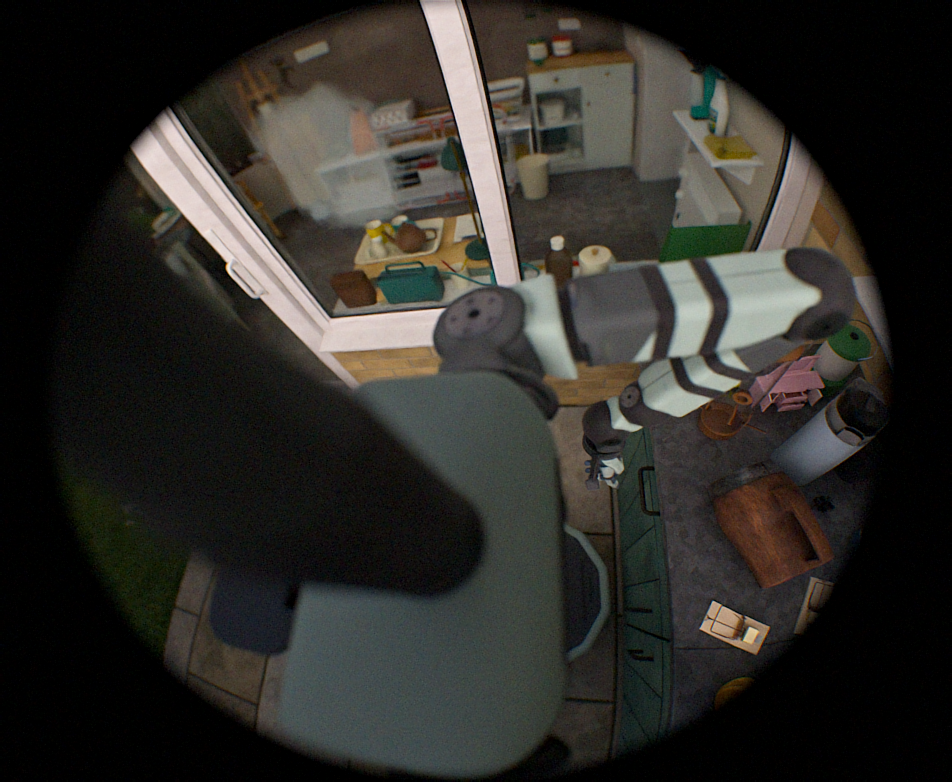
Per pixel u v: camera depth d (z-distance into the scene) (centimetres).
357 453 9.0
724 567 53.3
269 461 6.5
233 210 102.2
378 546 10.3
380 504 9.8
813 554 41.3
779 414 64.0
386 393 28.1
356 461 8.9
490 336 31.9
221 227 104.5
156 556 177.8
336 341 149.5
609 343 31.7
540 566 20.9
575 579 111.4
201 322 5.1
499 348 31.3
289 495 7.1
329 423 8.1
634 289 30.7
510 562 20.2
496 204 94.4
